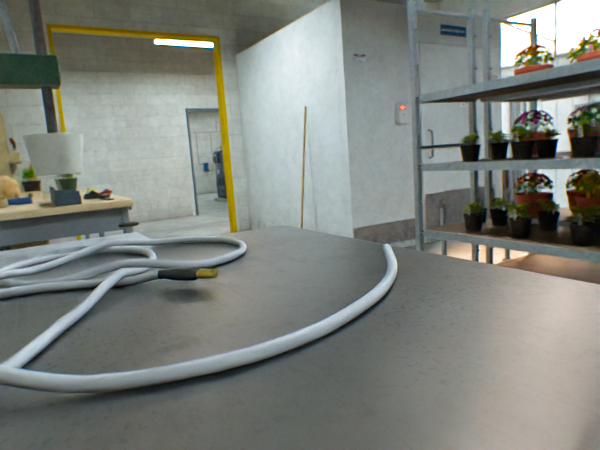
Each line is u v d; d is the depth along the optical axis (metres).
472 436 0.130
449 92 2.449
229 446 0.134
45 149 1.219
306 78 4.810
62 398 0.170
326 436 0.135
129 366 0.193
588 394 0.147
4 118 4.928
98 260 0.427
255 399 0.159
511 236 2.394
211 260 0.363
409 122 4.745
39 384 0.168
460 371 0.168
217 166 12.158
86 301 0.270
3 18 1.263
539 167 2.078
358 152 4.429
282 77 5.230
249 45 6.330
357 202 4.475
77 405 0.164
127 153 8.499
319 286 0.290
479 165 2.350
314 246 0.418
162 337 0.223
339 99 4.373
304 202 5.184
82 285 0.324
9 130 4.961
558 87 2.491
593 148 2.012
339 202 4.600
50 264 0.401
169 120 8.851
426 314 0.228
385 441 0.131
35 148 1.219
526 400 0.146
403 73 4.646
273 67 5.376
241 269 0.350
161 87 8.720
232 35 6.190
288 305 0.257
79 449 0.138
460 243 4.833
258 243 0.453
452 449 0.125
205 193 15.548
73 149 1.261
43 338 0.217
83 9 5.234
